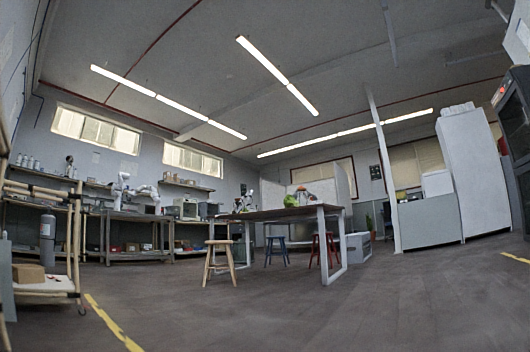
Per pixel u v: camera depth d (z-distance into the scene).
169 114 4.255
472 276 0.987
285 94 3.645
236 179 6.833
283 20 2.333
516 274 0.677
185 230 4.854
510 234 1.586
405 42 2.411
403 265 1.912
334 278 1.863
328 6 2.110
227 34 2.500
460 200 2.263
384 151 3.141
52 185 2.597
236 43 2.668
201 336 0.841
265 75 3.368
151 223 4.161
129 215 2.765
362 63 2.864
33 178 2.311
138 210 3.747
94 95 3.213
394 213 2.866
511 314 0.399
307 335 0.837
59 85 2.686
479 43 2.163
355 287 1.520
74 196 0.949
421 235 2.482
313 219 4.245
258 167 7.999
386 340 0.647
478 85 3.193
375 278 1.669
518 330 0.292
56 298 0.876
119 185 2.818
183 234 4.778
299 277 2.160
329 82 3.577
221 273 2.520
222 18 2.244
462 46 2.337
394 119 4.431
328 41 2.668
